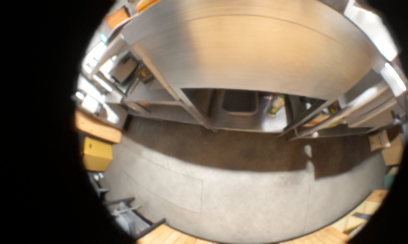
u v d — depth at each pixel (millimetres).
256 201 586
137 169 592
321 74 163
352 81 147
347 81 153
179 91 295
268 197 600
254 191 631
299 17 77
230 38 127
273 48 137
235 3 74
